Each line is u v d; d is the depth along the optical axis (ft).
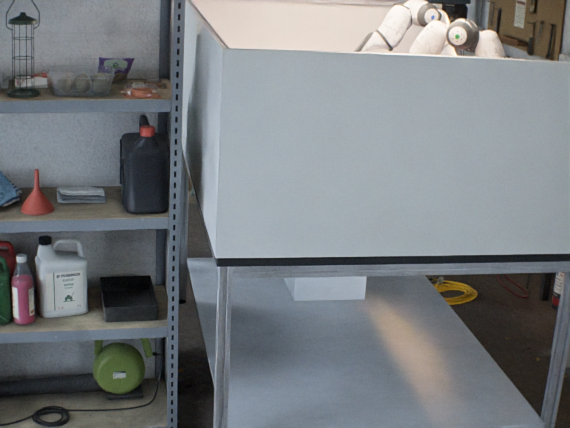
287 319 13.962
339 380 12.228
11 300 11.575
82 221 10.710
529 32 21.197
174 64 10.382
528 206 10.323
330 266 10.212
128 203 10.952
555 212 10.403
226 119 9.471
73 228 10.711
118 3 11.321
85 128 11.709
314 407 11.528
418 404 11.706
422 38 11.951
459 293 17.282
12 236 11.922
